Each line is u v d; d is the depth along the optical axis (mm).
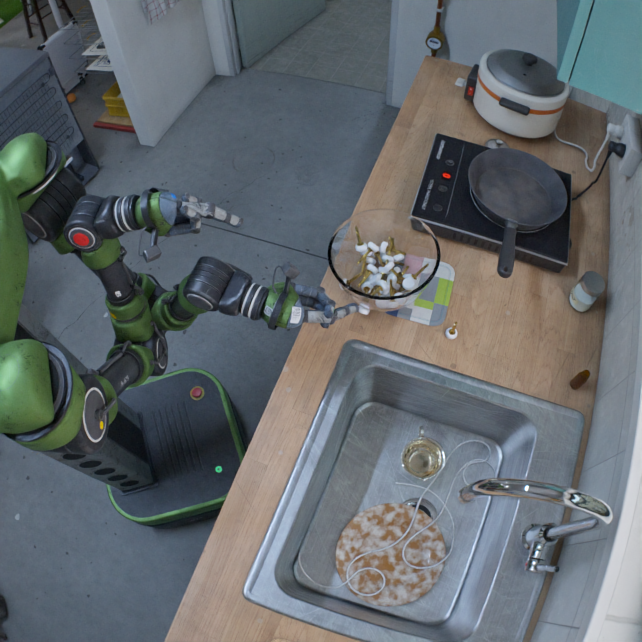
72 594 1551
